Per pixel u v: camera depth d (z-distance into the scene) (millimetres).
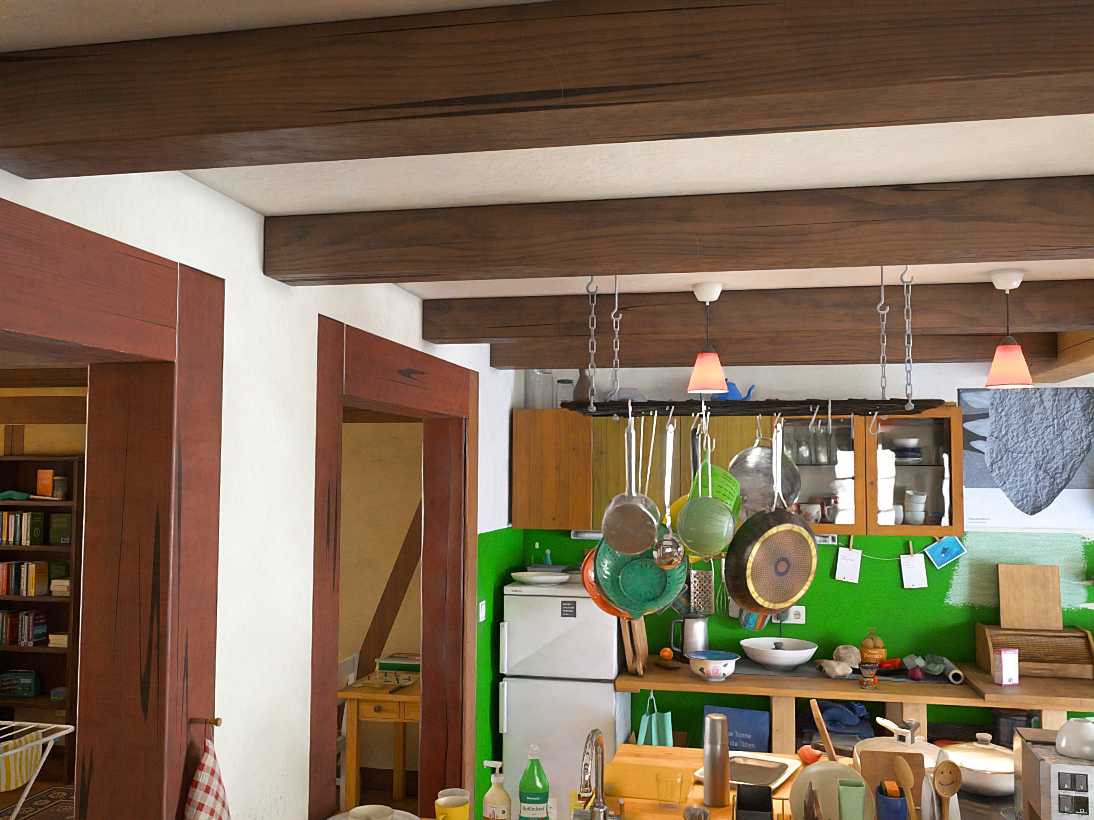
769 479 2866
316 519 2599
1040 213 1976
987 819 2657
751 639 4613
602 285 3171
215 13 1292
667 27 1216
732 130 1315
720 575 4756
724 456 4455
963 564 4535
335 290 2727
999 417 4537
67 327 1653
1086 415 4462
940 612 4544
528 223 2193
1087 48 1115
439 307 3436
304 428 2532
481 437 4196
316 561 2597
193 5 1270
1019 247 1986
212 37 1345
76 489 5840
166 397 1968
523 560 4955
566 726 4246
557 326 3345
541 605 4299
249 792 2244
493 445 4391
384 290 3092
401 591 5705
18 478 6255
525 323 3369
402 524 5728
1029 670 4186
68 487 6178
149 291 1879
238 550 2203
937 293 3101
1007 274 2876
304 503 2530
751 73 1191
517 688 4299
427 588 4009
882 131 1724
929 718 4527
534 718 4277
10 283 1526
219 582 2123
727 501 2515
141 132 1359
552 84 1242
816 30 1179
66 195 1655
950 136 1747
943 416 4272
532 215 2192
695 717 4742
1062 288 3027
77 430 6202
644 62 1219
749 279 3057
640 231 2140
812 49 1178
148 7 1276
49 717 6126
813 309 3176
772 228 2083
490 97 1258
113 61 1374
